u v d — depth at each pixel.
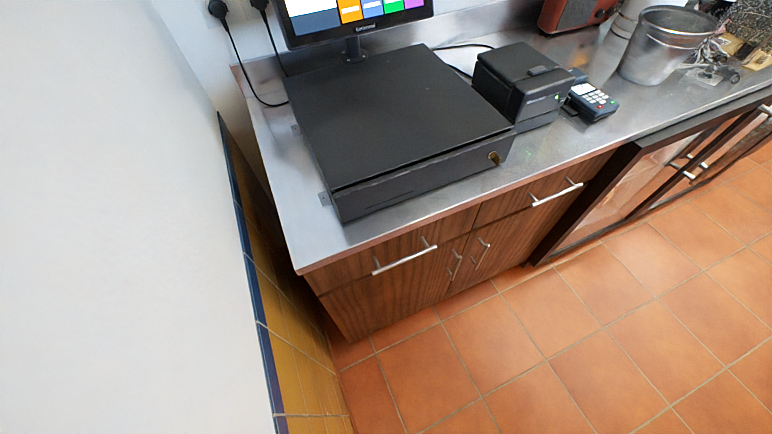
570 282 1.453
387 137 0.610
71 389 0.175
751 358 1.243
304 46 0.622
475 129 0.617
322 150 0.594
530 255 1.422
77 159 0.250
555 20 0.973
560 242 1.211
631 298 1.400
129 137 0.344
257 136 0.776
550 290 1.434
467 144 0.710
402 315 1.223
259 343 0.497
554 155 0.705
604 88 0.852
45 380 0.163
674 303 1.381
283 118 0.816
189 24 0.701
